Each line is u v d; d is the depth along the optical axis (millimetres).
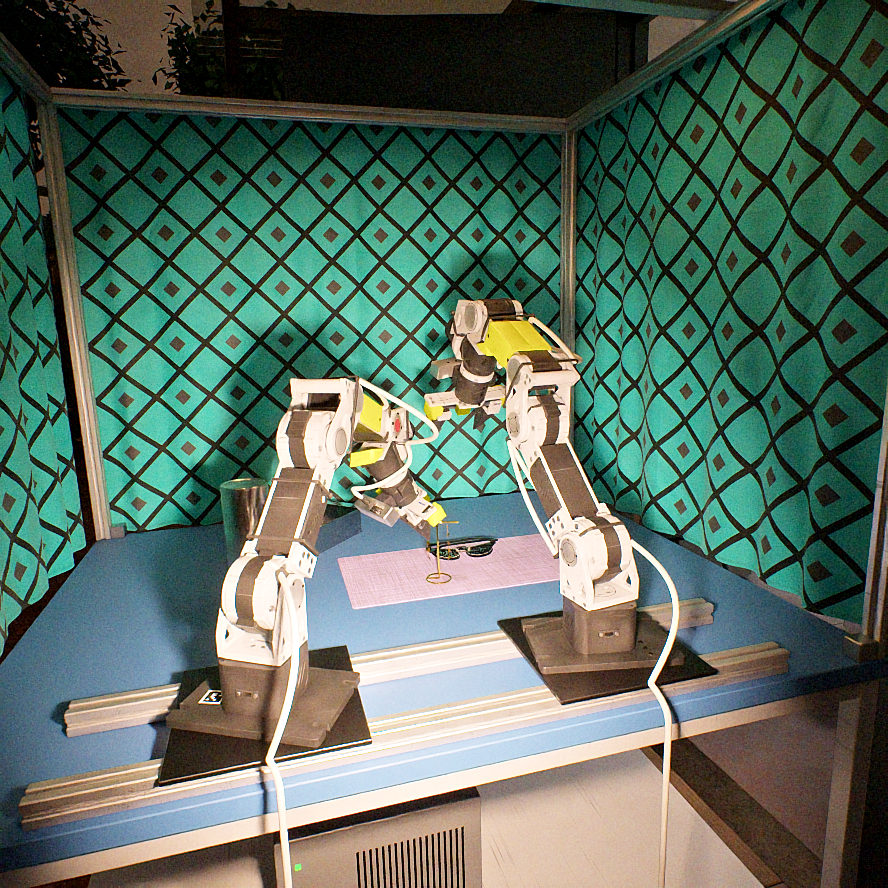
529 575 1143
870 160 842
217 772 611
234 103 1332
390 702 774
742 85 1048
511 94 1667
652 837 1215
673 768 1715
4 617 968
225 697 684
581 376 1657
